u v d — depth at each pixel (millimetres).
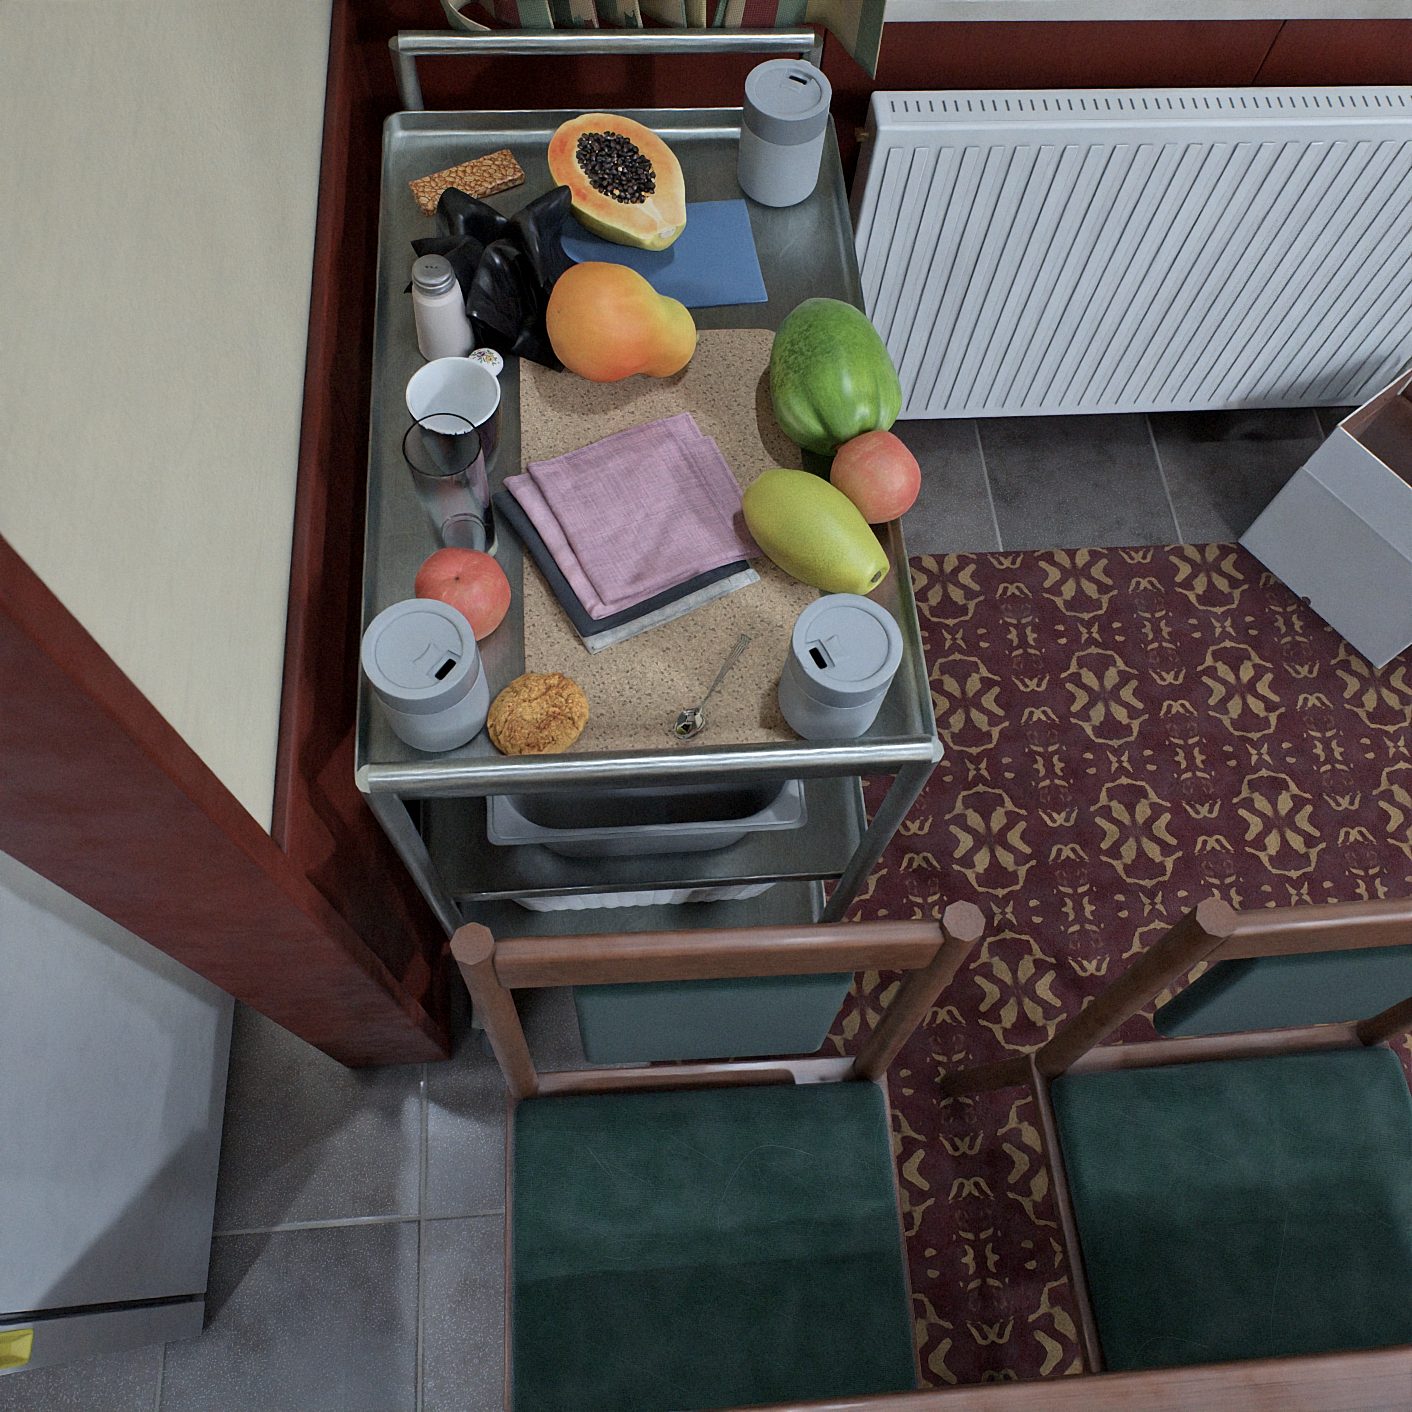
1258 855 1933
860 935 941
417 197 1294
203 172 848
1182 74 1620
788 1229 1233
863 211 1647
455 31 1266
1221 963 1093
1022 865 1906
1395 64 1631
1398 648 2024
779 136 1237
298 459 1077
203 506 814
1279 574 2145
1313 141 1595
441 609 968
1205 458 2254
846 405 1094
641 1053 1166
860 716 1003
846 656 967
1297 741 2020
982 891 1885
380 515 1142
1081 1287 1256
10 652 545
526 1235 1219
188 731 764
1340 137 1593
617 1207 1234
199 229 834
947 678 2036
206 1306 1597
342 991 1253
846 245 1304
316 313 1142
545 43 1273
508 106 1586
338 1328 1594
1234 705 2042
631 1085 1317
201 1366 1568
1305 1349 1211
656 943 931
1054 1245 1679
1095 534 2171
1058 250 1736
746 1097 1286
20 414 561
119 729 629
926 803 1941
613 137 1259
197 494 803
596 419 1196
